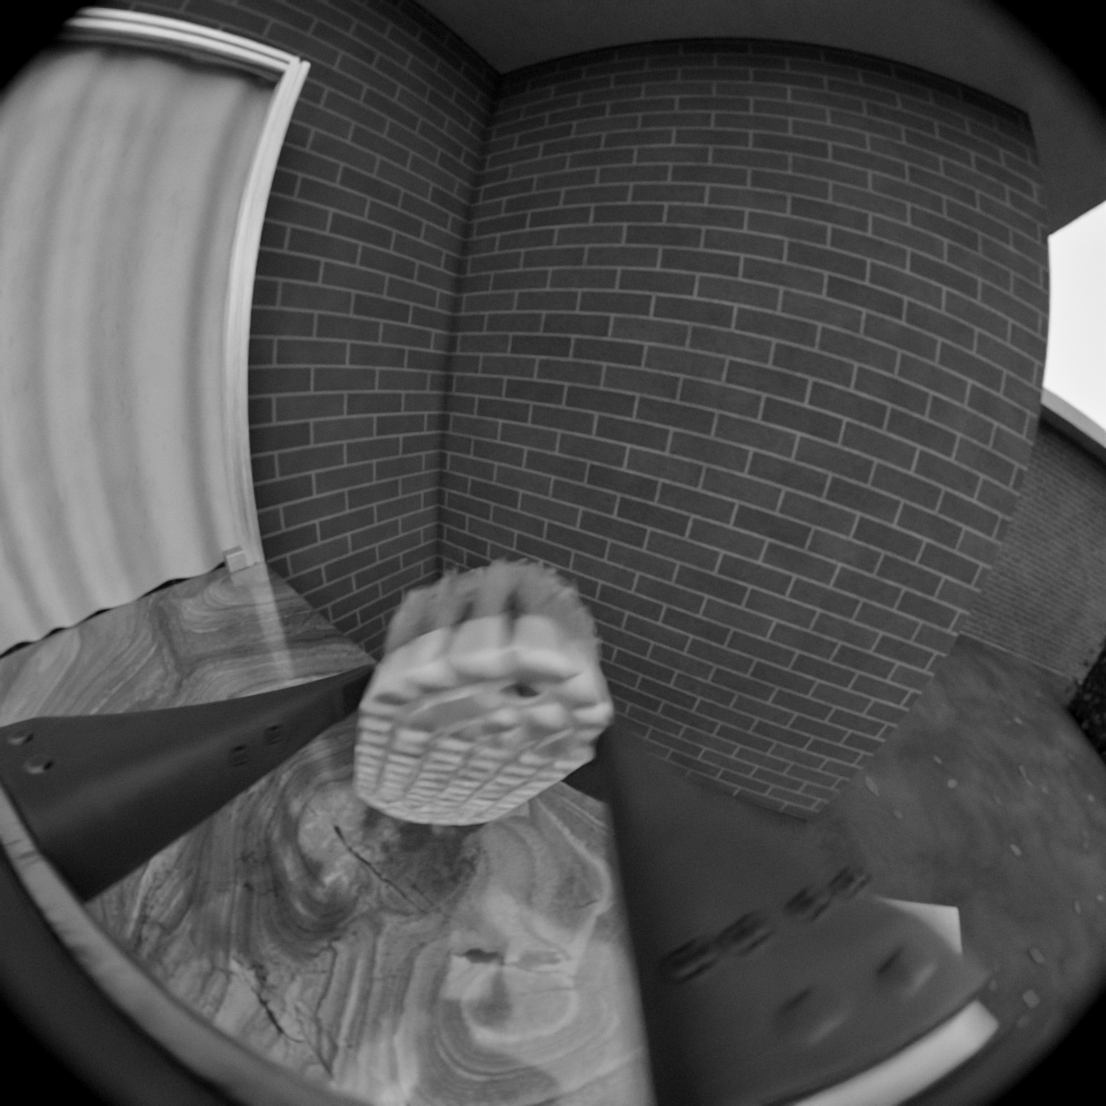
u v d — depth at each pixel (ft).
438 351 3.427
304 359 2.242
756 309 2.160
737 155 1.680
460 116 2.094
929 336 1.530
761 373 2.315
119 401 1.047
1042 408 4.147
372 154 1.753
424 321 3.109
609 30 1.275
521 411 3.386
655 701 3.643
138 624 1.211
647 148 1.961
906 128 0.810
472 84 1.911
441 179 2.410
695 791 0.166
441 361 3.518
